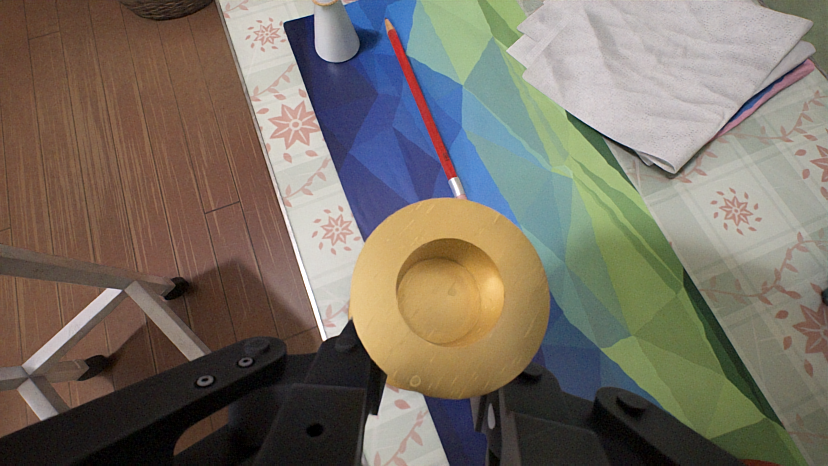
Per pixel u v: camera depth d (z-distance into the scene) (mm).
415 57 255
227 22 265
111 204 1029
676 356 198
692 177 231
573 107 241
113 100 1131
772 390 194
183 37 1205
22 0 1246
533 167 230
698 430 187
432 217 72
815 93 250
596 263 212
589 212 220
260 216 1022
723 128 235
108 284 709
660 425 59
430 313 88
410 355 64
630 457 59
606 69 237
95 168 1062
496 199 224
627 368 195
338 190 226
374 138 236
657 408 64
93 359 857
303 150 234
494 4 270
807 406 192
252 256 988
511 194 224
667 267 212
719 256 216
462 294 89
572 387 192
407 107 243
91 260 981
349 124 239
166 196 1037
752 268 214
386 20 257
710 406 190
